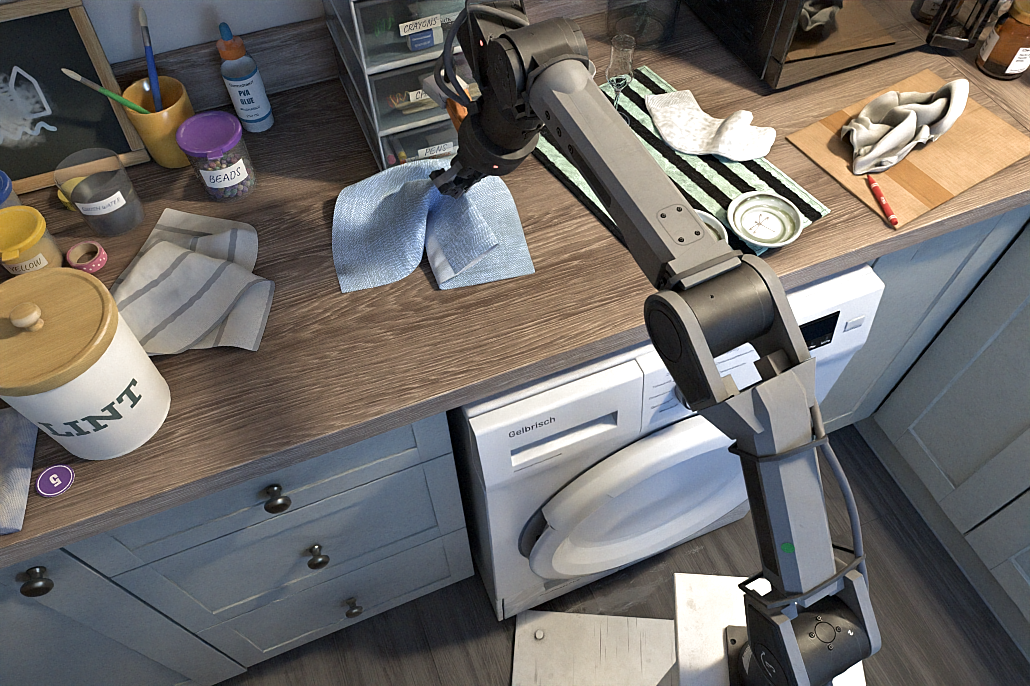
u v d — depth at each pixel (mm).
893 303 1235
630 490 1173
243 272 915
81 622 982
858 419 1676
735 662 708
